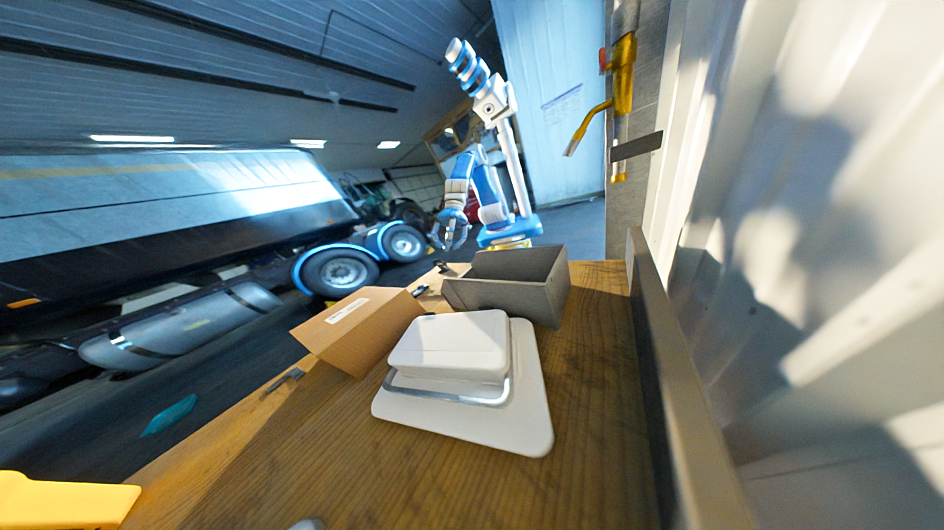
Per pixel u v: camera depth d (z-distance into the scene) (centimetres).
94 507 20.4
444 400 18.9
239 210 201.7
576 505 12.7
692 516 7.1
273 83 390.1
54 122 321.9
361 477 18.1
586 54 283.4
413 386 24.0
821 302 9.9
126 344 156.7
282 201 228.1
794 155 11.3
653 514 11.5
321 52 357.0
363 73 412.2
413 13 349.7
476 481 15.3
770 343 13.0
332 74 416.8
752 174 14.9
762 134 14.0
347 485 17.8
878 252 7.8
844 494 8.8
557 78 315.4
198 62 309.6
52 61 252.1
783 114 12.3
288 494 18.7
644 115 36.6
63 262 137.0
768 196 13.0
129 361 157.1
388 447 19.7
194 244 180.1
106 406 216.0
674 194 32.8
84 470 128.5
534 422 15.9
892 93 7.5
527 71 327.2
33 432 214.8
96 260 145.8
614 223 53.0
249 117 452.0
